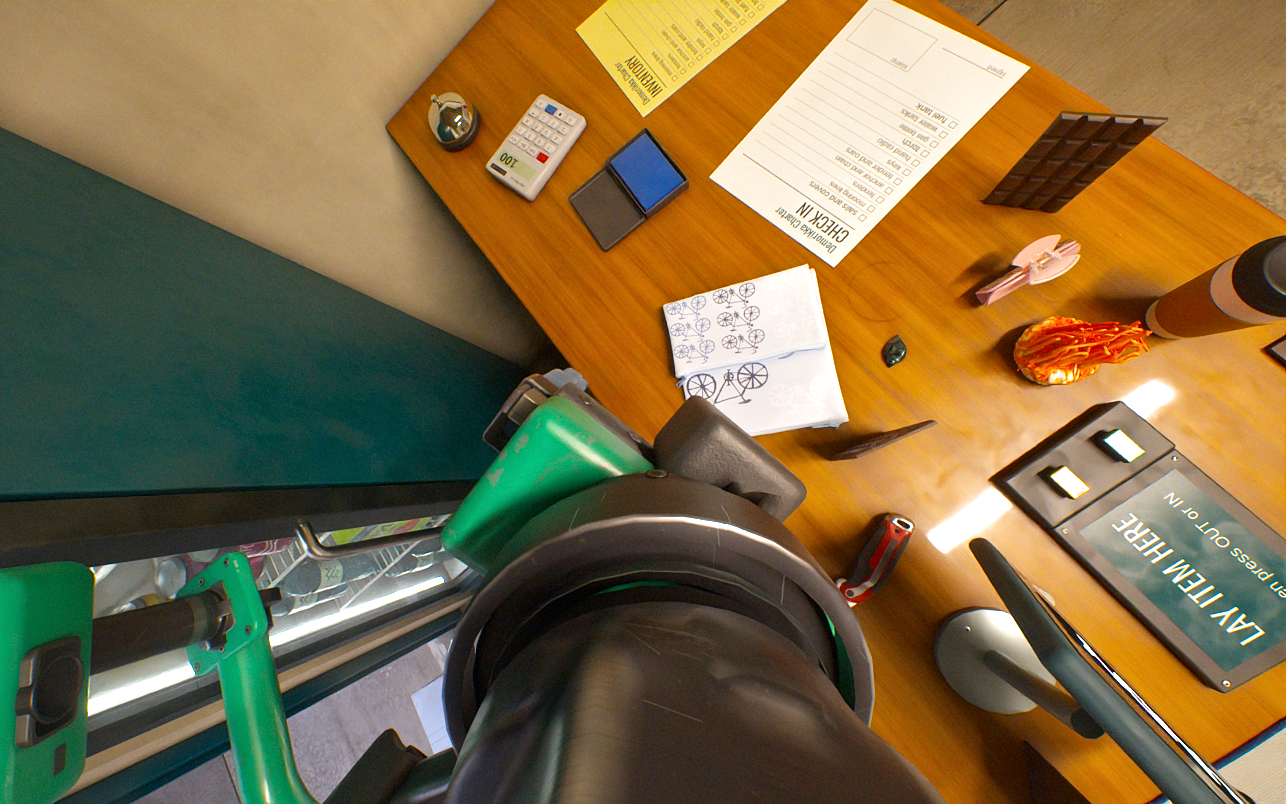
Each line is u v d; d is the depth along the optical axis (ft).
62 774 0.505
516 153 2.056
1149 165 1.388
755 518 0.174
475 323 4.256
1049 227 1.449
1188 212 1.347
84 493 1.065
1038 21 4.274
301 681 3.477
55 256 1.413
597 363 1.879
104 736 1.962
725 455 0.249
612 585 0.175
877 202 1.610
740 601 0.176
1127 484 1.290
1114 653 1.287
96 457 1.125
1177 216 1.353
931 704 1.404
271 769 0.801
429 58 2.313
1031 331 1.369
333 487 1.723
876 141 1.635
